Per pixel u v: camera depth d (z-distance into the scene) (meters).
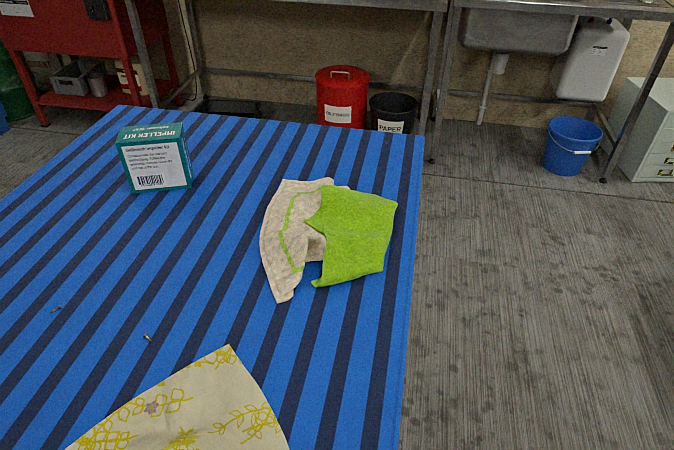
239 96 3.267
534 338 1.733
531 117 2.964
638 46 2.581
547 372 1.623
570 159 2.485
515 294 1.900
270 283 0.723
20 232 0.813
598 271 2.007
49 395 0.578
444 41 2.710
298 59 3.010
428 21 2.709
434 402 1.532
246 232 0.821
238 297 0.706
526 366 1.640
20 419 0.553
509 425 1.474
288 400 0.578
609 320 1.802
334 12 2.777
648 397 1.552
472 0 2.056
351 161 1.004
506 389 1.571
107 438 0.536
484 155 2.730
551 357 1.670
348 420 0.559
